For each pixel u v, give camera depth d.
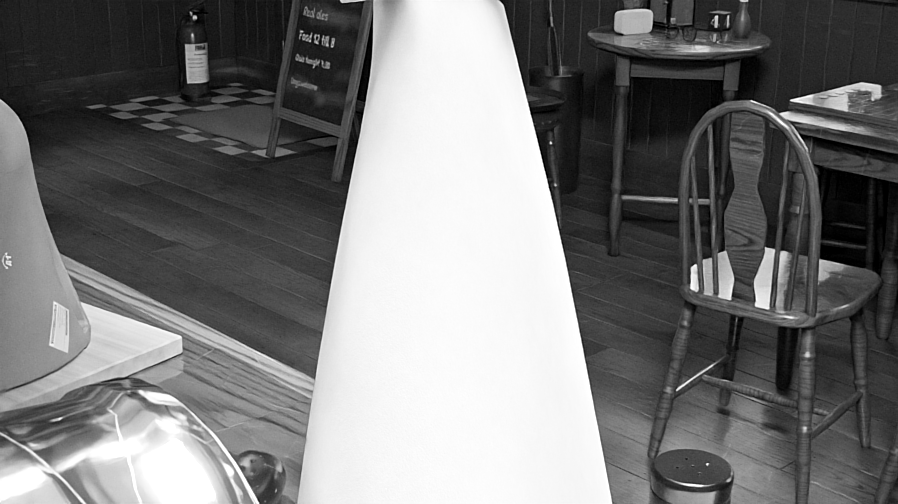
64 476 0.232
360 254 0.450
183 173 5.537
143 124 6.364
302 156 5.823
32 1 6.410
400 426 0.433
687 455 0.748
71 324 1.079
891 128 3.221
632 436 3.276
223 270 4.397
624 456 3.175
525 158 0.504
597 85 5.447
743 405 3.452
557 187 4.816
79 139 6.071
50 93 6.571
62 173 5.518
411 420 0.432
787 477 3.084
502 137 0.475
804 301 2.923
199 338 1.165
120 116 6.520
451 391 0.434
